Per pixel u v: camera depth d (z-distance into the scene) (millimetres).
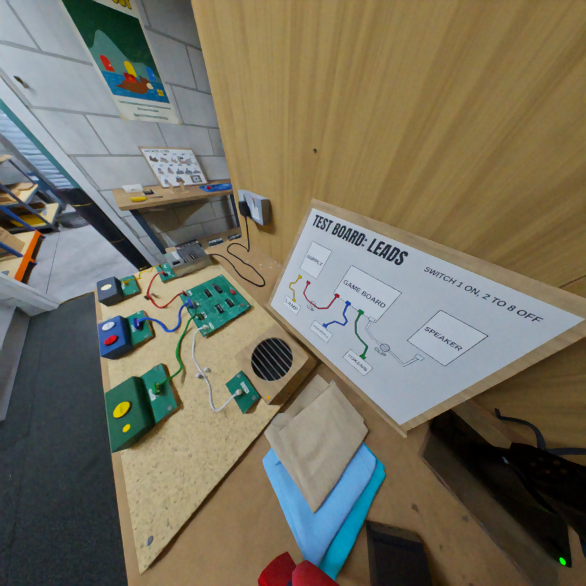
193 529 179
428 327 222
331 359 334
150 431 231
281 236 513
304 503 191
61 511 607
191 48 1042
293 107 266
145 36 897
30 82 750
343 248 287
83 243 2051
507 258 181
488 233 182
